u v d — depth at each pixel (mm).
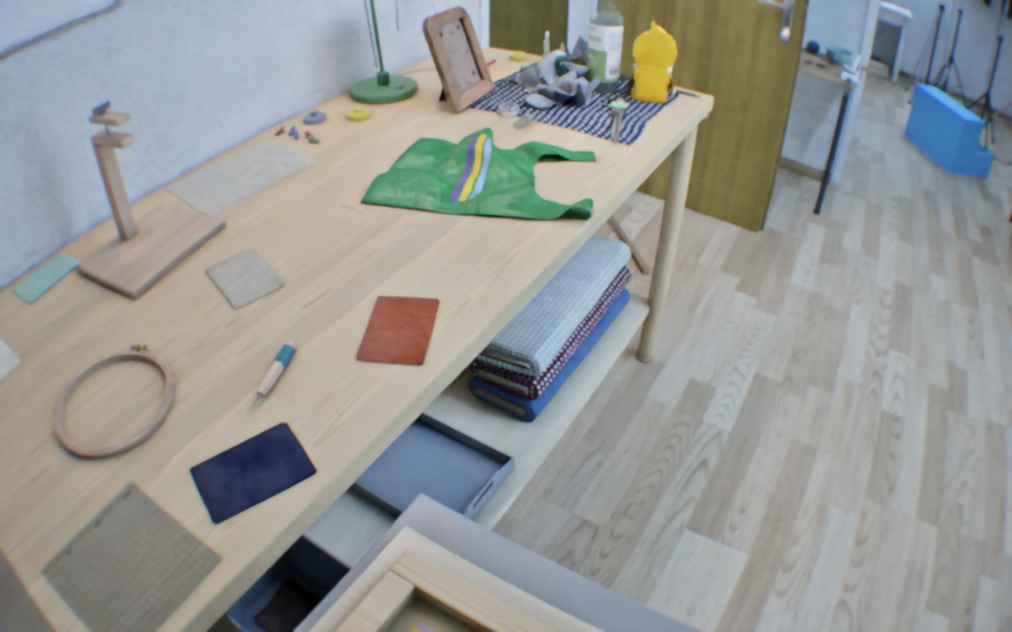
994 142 4084
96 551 525
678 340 2134
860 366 2014
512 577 561
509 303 852
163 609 487
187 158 1183
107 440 643
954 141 3307
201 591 509
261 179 1138
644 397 1929
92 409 679
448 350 778
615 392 1947
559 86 1406
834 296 2333
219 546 551
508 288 875
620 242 1820
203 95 1156
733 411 1874
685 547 1508
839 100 2840
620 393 1944
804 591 1370
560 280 1685
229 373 739
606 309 1744
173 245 938
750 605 1358
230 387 721
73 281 891
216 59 1146
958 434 1731
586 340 1714
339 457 647
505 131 1291
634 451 1765
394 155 1203
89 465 611
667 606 1378
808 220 2797
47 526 538
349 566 1036
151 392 708
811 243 2637
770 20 2126
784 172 3194
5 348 757
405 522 609
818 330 2170
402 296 857
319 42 1374
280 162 1193
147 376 729
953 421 1779
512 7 3286
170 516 572
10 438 627
